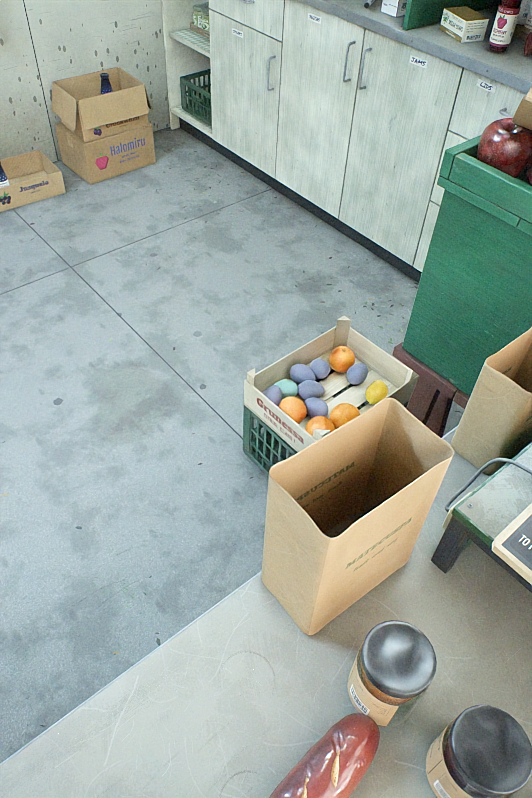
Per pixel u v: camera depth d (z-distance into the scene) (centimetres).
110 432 202.8
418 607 74.2
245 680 67.9
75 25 286.8
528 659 70.6
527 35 202.0
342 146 251.5
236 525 181.4
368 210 256.5
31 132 303.1
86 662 154.0
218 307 247.1
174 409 210.4
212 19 277.5
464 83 198.2
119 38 303.3
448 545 73.8
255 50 265.2
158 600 165.4
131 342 231.7
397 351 116.6
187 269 263.0
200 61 334.5
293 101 261.4
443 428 142.7
